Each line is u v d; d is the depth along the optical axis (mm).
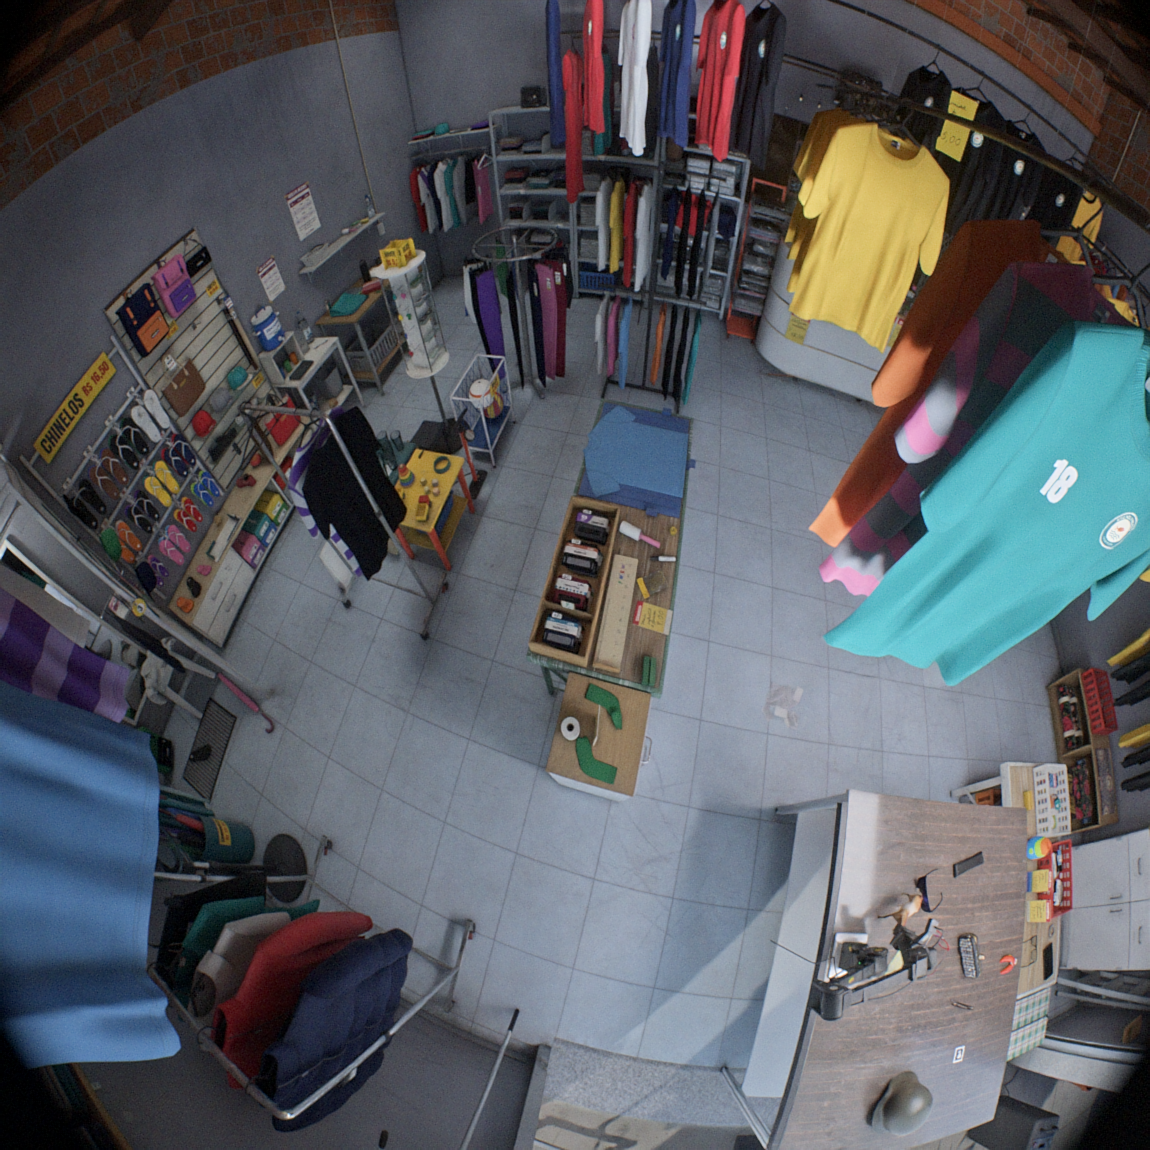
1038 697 1949
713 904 1700
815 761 2031
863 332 1306
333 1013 635
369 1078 794
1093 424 208
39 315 778
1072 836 1315
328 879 1721
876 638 616
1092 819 1227
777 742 2112
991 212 1136
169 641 1915
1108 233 1196
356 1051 690
